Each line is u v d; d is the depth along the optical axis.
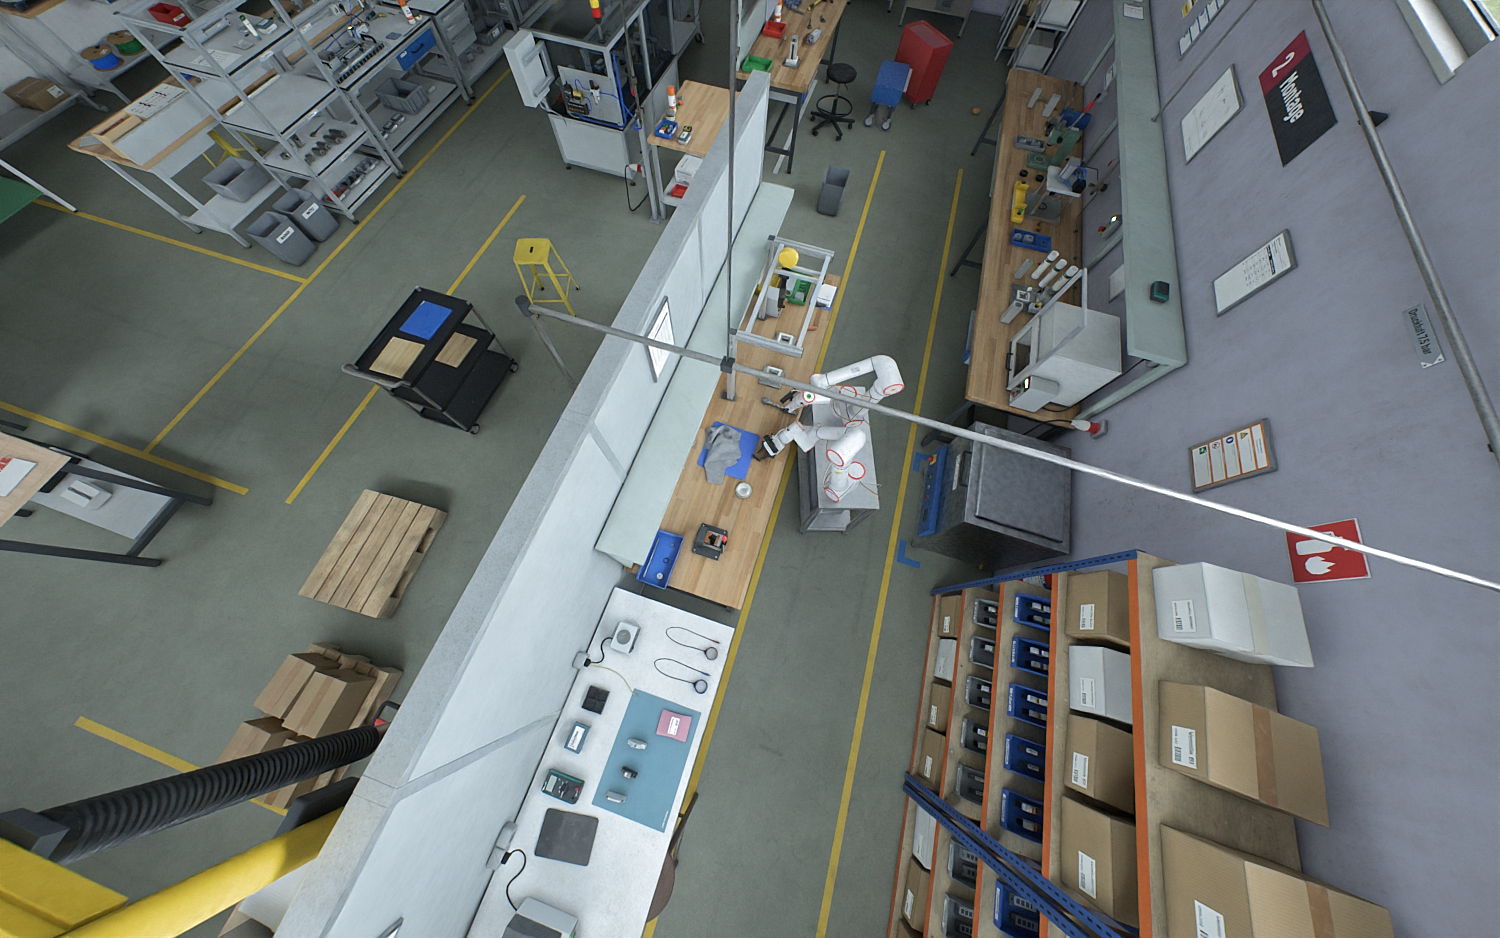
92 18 5.189
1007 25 6.123
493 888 1.906
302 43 3.784
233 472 3.521
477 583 1.269
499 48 5.669
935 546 3.206
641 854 1.966
